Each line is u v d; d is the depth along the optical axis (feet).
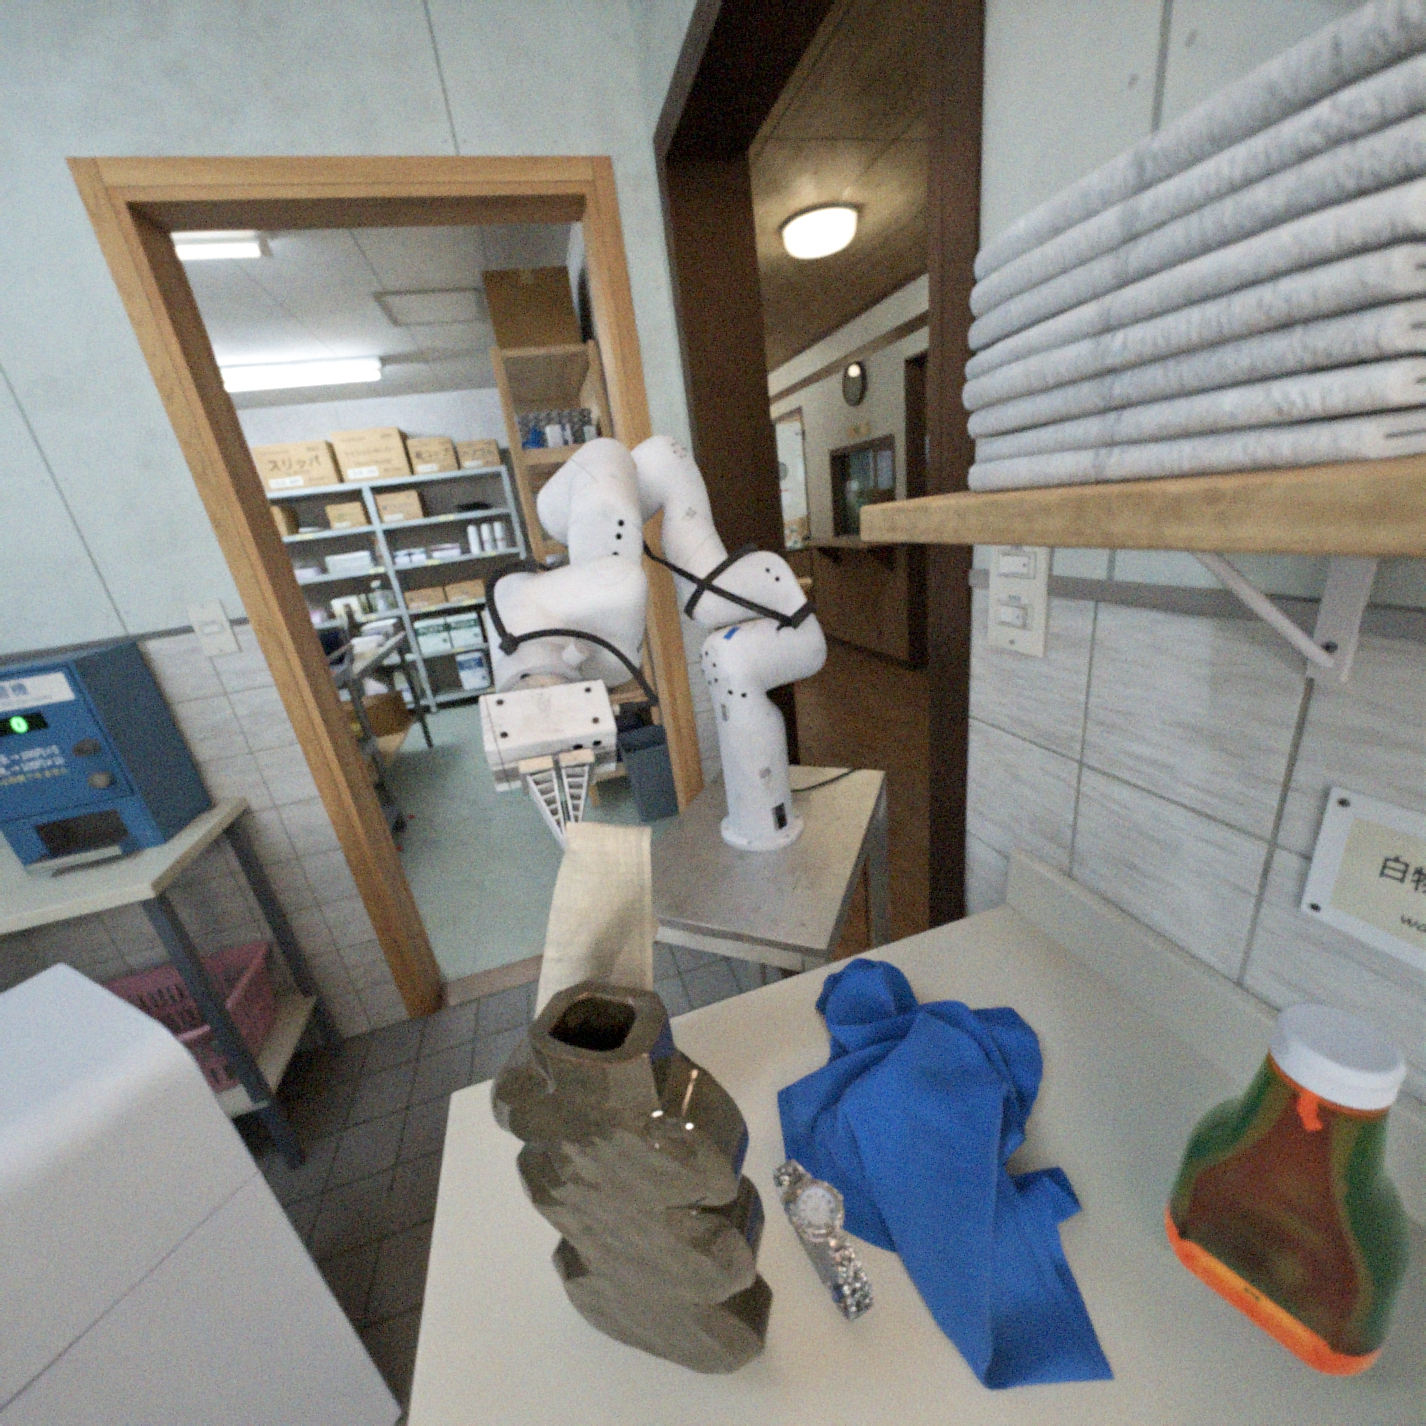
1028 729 1.907
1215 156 0.519
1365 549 0.413
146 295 3.679
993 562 1.865
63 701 3.601
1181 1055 1.508
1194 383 0.569
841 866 2.548
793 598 2.663
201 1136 2.265
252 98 3.564
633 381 4.597
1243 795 1.325
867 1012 1.708
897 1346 1.071
